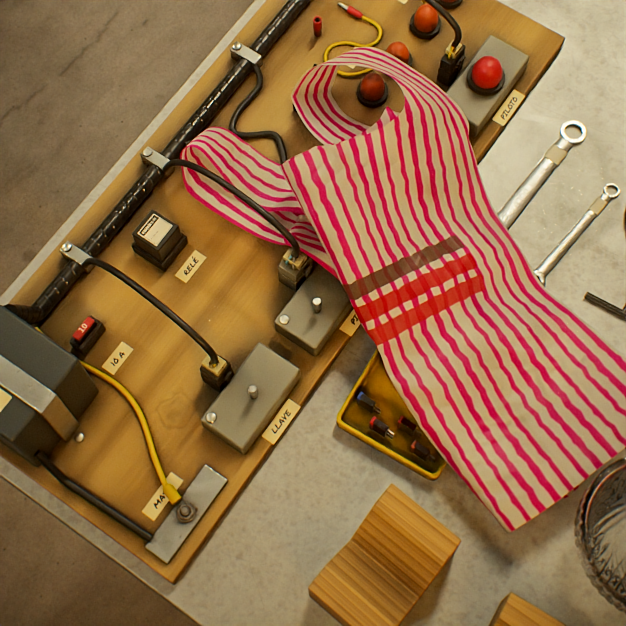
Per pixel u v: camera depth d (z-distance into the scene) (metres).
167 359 0.930
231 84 1.014
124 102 2.018
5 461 0.915
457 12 1.055
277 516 0.895
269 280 0.955
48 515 1.743
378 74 1.005
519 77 1.023
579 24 1.065
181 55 2.054
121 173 0.996
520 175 1.006
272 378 0.900
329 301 0.924
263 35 1.032
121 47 2.062
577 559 0.880
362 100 1.014
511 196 0.994
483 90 0.991
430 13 1.025
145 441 0.904
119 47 2.062
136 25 2.080
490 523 0.891
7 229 1.927
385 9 1.057
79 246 0.970
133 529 0.872
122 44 2.065
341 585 0.827
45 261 0.965
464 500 0.898
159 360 0.930
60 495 0.889
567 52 1.053
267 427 0.907
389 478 0.905
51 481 0.894
